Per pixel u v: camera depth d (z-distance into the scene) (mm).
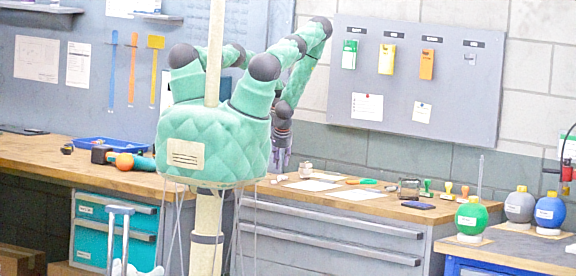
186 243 6206
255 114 5533
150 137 6982
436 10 6109
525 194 5802
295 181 6142
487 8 5978
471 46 6006
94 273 6758
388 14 6238
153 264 6111
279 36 6531
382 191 6053
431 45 6109
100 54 7120
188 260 6232
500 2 5944
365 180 6250
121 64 7050
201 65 5775
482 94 5995
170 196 5988
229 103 5574
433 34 6100
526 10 5883
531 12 5871
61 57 7264
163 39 6896
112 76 7086
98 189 6257
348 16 6323
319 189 5972
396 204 5780
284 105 5873
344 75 6356
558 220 5717
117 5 7038
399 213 5626
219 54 5566
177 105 5618
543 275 5302
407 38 6170
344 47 6282
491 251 5370
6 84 7490
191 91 5652
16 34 7426
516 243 5547
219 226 5519
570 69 5796
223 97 6651
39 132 7229
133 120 7033
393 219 5647
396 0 6212
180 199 6017
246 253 6046
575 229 5833
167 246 6069
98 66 7132
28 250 7295
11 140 7013
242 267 5652
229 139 5454
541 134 5886
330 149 6449
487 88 5981
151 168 6377
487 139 5995
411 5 6173
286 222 5924
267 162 5690
